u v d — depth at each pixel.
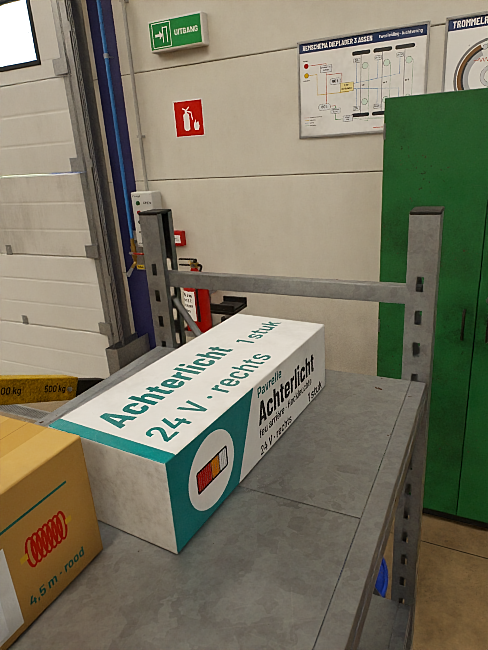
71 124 3.085
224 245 2.961
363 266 2.629
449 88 2.187
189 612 0.394
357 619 0.392
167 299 0.903
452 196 1.914
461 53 2.126
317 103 2.454
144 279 3.319
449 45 2.135
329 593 0.403
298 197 2.661
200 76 2.679
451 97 1.807
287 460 0.577
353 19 2.267
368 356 2.788
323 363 0.729
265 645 0.364
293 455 0.585
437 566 2.179
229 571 0.430
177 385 0.556
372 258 2.594
